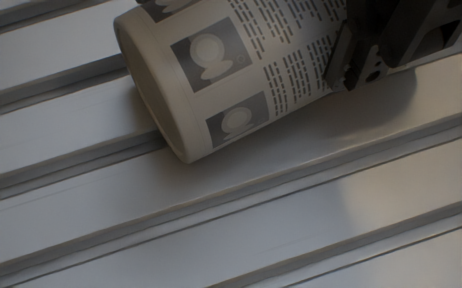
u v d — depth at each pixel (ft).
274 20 1.585
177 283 1.678
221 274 1.684
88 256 1.731
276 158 1.744
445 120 1.772
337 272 1.687
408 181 1.735
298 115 1.768
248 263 1.690
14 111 1.763
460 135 1.804
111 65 1.811
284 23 1.587
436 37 1.464
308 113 1.769
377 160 1.788
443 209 1.724
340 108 1.773
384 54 1.461
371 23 1.486
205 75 1.571
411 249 1.700
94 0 1.872
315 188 1.729
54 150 1.743
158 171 1.735
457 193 1.730
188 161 1.648
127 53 1.697
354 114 1.770
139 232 1.745
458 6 1.389
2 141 1.747
